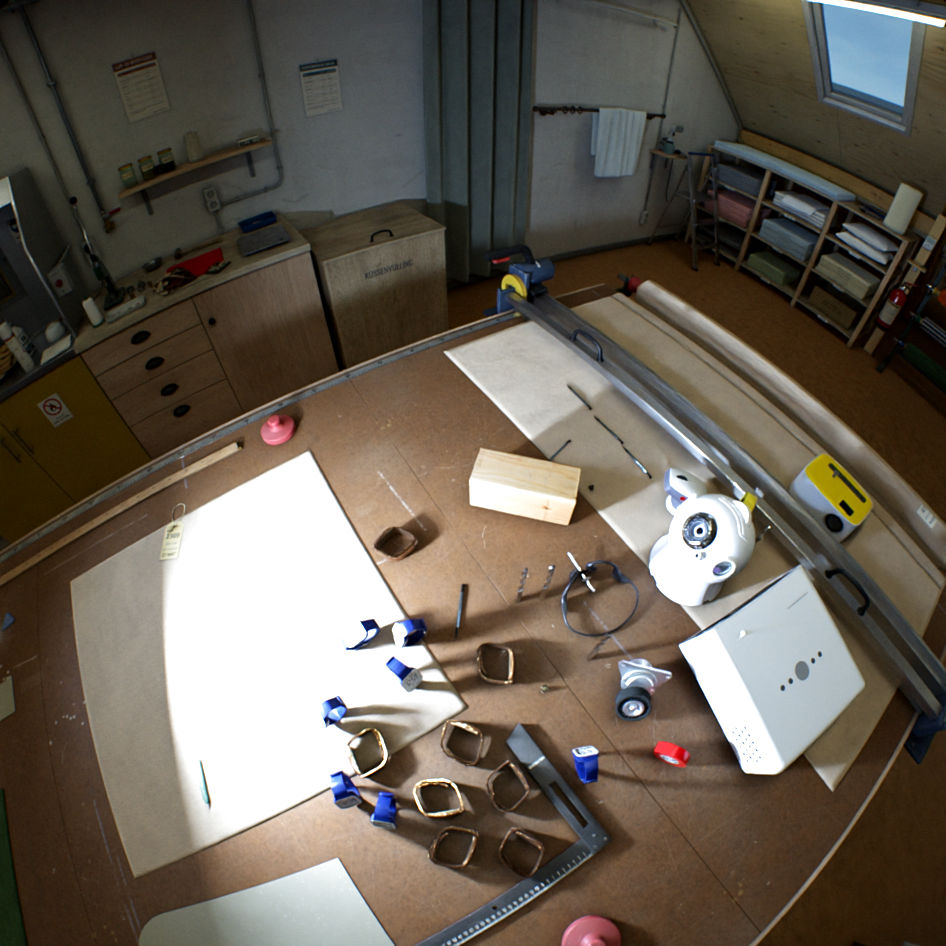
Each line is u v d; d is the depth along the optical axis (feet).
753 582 2.659
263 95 5.079
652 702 2.244
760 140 10.293
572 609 2.596
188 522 2.928
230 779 1.936
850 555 2.571
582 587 2.680
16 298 4.523
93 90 3.516
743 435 3.466
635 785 1.975
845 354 9.601
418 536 2.894
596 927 1.486
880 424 7.960
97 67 3.323
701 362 4.056
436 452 3.318
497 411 3.578
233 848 1.708
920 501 2.980
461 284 10.415
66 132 3.680
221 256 5.794
